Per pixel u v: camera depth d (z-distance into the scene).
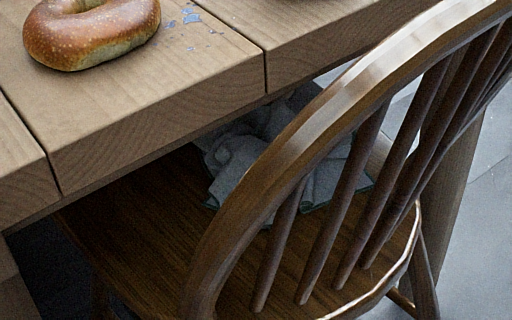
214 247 0.415
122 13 0.424
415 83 1.641
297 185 0.379
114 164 0.405
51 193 0.384
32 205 0.380
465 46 0.768
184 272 0.678
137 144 0.408
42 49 0.415
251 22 0.462
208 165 0.773
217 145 0.767
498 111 1.548
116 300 1.185
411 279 0.843
